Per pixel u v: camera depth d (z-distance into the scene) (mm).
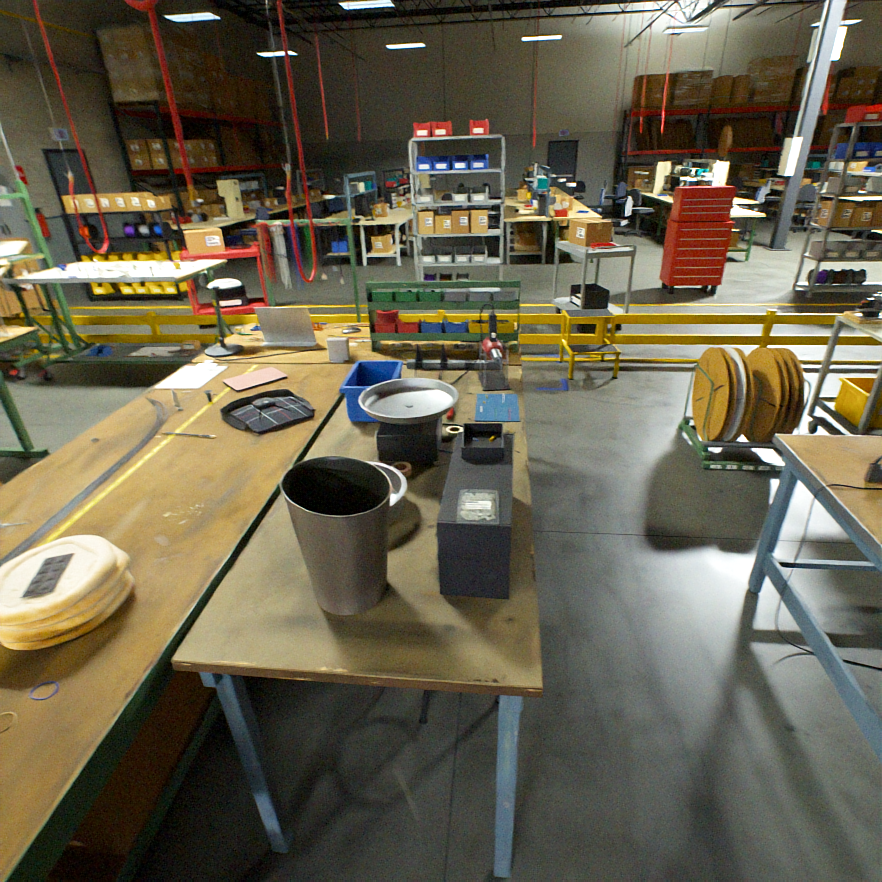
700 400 3527
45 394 4784
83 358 5067
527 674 1039
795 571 2499
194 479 1723
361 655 1091
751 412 3409
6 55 8689
